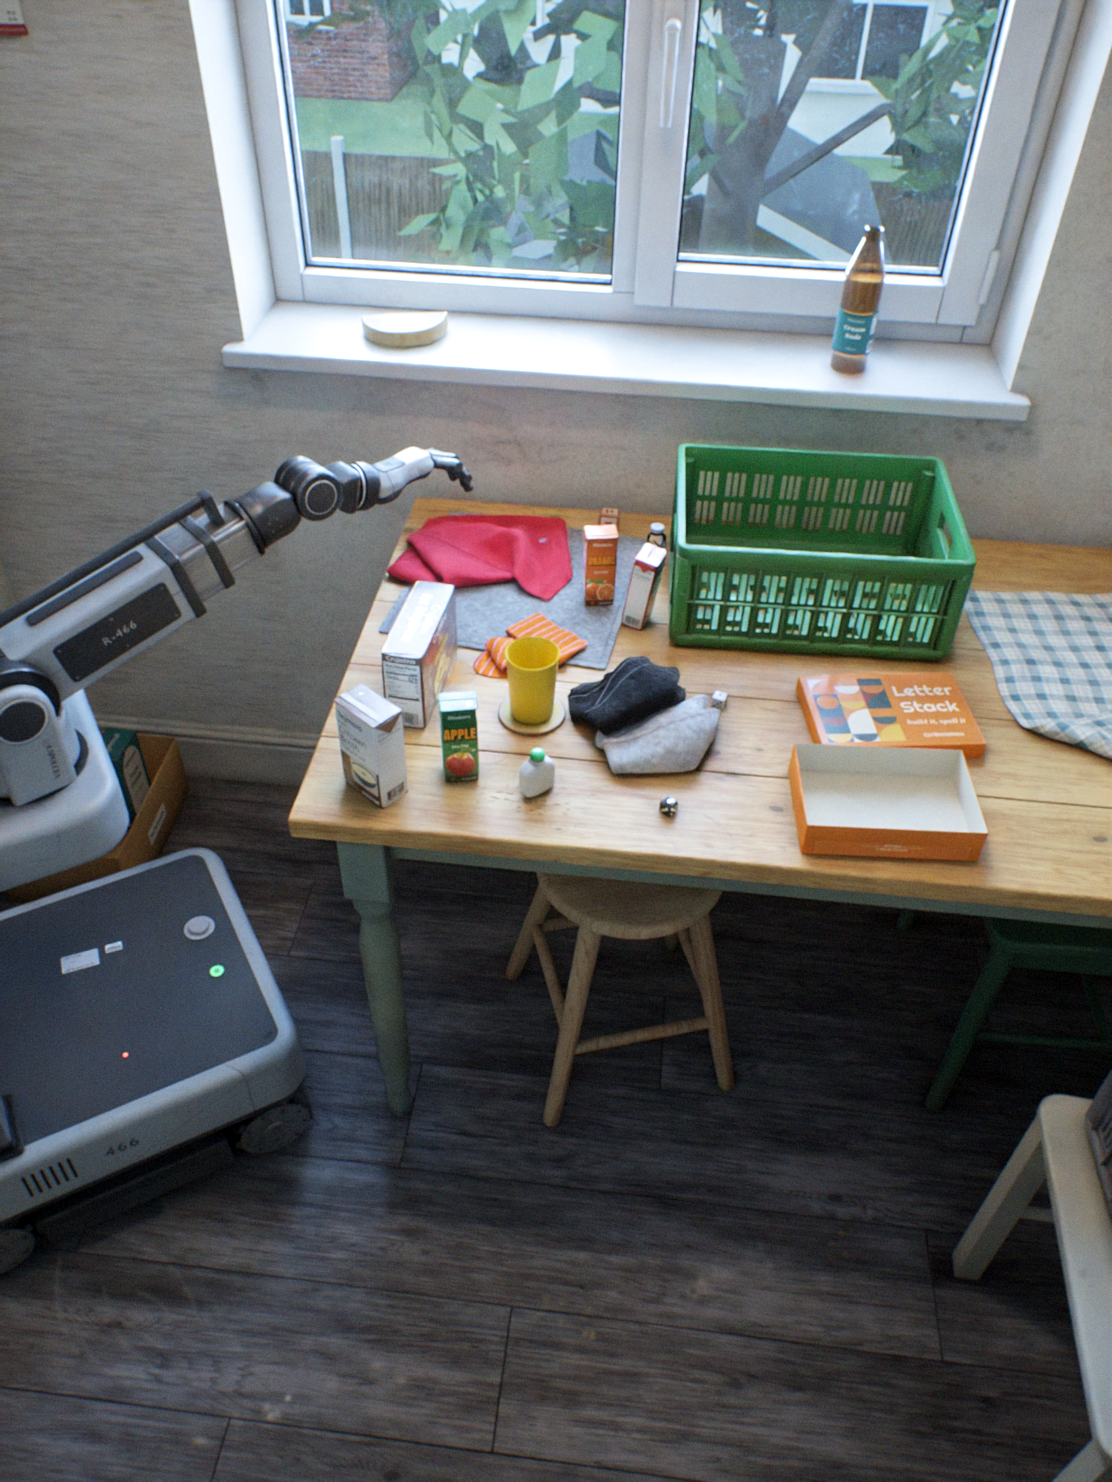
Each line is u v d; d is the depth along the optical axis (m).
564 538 1.878
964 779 1.456
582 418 1.911
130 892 1.963
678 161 1.777
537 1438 1.599
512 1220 1.825
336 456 2.010
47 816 1.436
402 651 1.486
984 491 1.915
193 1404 1.623
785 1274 1.770
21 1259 1.744
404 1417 1.615
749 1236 1.812
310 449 2.006
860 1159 1.911
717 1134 1.940
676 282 1.896
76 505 2.138
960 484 1.912
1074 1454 1.597
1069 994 2.163
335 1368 1.660
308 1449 1.584
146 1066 1.717
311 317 1.967
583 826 1.430
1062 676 1.666
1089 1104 1.481
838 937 2.252
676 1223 1.826
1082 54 1.602
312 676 2.344
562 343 1.907
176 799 2.446
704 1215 1.836
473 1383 1.649
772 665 1.674
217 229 1.777
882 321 1.921
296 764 2.488
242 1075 1.721
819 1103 1.986
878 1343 1.699
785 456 1.799
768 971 2.189
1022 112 1.683
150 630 1.468
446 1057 2.039
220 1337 1.689
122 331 1.904
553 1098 1.911
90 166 1.737
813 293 1.883
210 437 2.013
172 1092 1.688
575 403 1.895
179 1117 1.704
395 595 1.787
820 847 1.394
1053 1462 1.589
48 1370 1.652
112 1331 1.692
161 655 2.354
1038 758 1.537
